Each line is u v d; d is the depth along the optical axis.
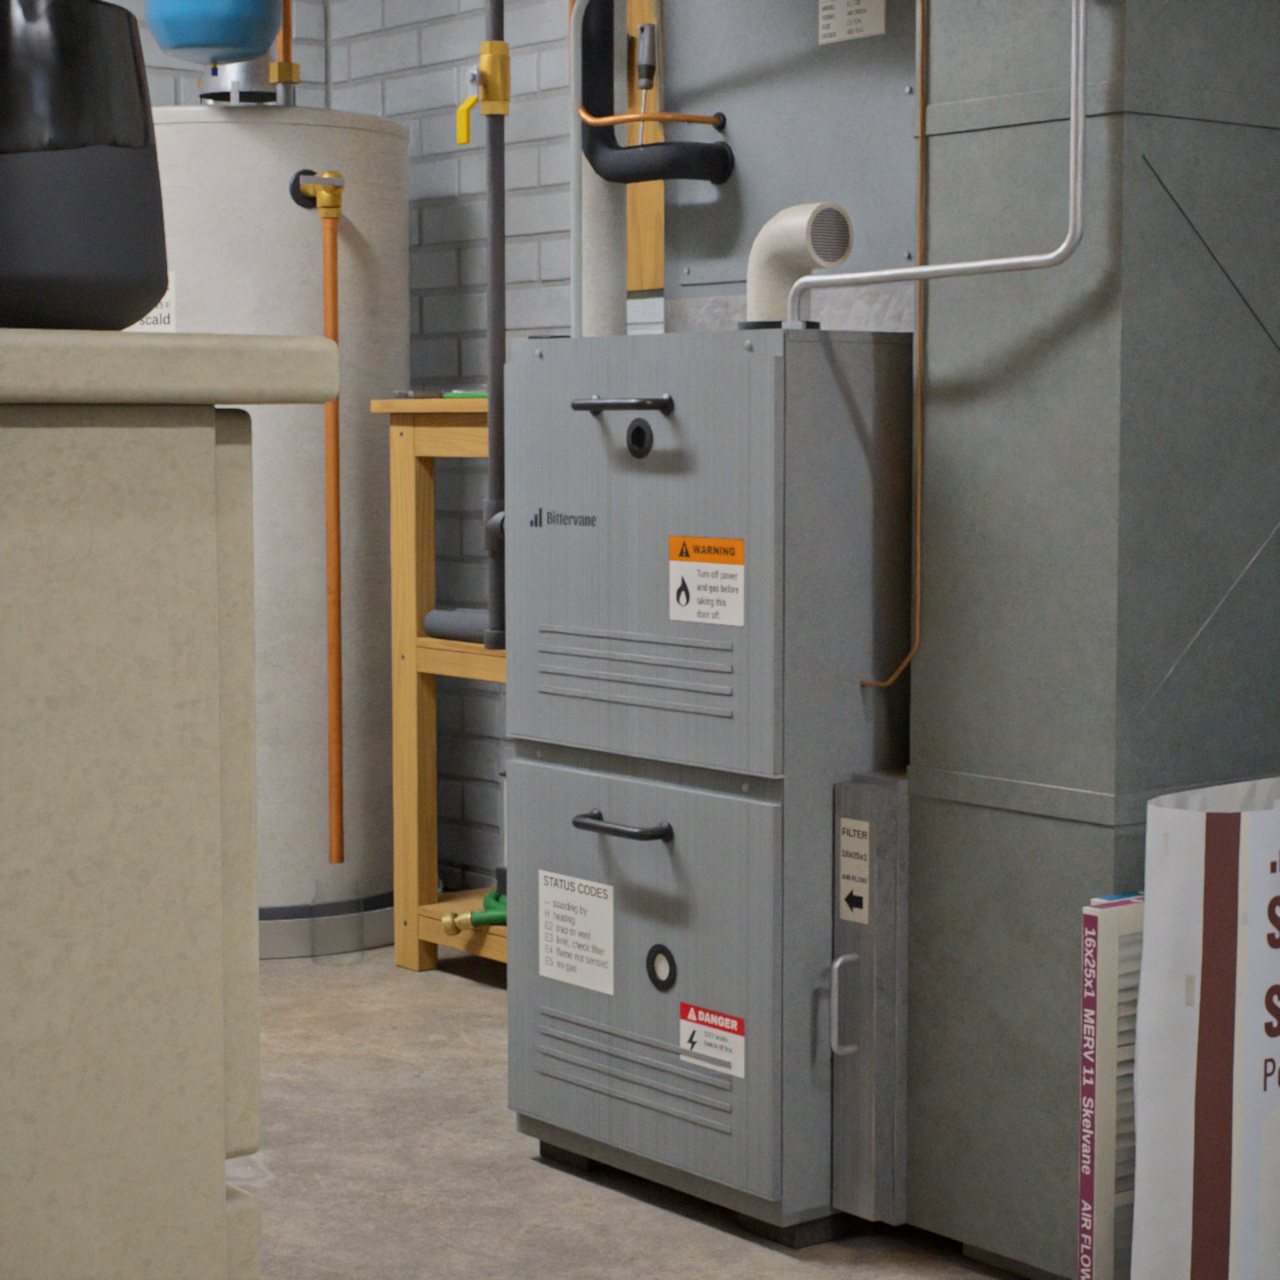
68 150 0.726
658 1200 2.734
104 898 0.746
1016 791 2.410
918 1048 2.532
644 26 3.898
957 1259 2.540
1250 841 2.123
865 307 2.687
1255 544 2.420
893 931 2.526
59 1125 0.741
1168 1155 2.142
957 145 2.429
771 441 2.478
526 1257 2.547
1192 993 2.128
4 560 0.720
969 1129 2.483
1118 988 2.291
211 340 0.740
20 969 0.731
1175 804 2.226
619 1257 2.547
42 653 0.729
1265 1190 2.151
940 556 2.474
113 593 0.741
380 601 4.080
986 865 2.448
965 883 2.471
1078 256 2.320
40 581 0.727
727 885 2.563
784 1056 2.532
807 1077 2.552
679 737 2.610
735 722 2.541
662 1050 2.658
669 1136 2.656
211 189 3.906
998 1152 2.455
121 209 0.739
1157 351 2.317
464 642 3.754
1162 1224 2.151
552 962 2.799
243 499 0.775
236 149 3.901
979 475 2.429
